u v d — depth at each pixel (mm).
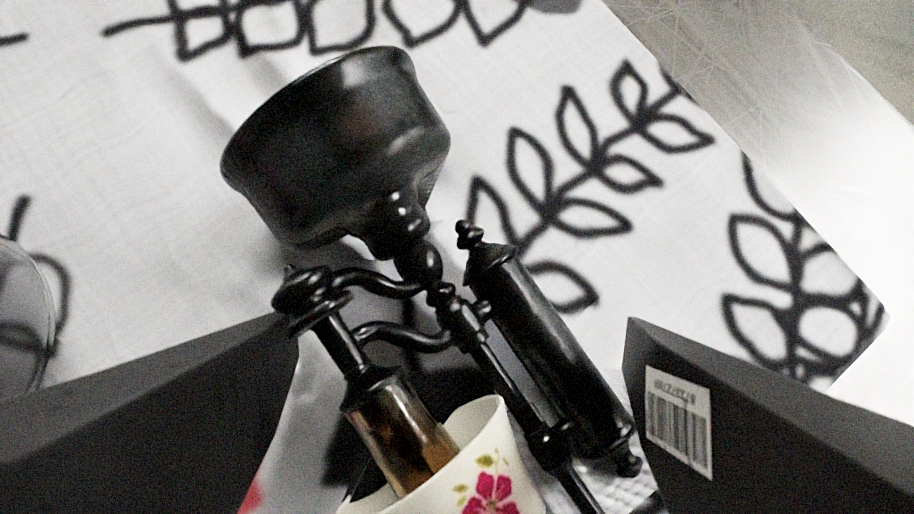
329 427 103
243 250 110
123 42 121
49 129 113
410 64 95
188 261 109
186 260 109
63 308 104
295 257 111
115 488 57
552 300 114
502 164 121
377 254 95
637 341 93
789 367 115
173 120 117
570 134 125
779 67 137
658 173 124
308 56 124
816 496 53
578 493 95
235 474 79
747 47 138
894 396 116
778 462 58
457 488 75
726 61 136
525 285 99
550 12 134
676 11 139
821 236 124
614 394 100
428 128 89
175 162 114
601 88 129
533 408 102
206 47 122
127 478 58
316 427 102
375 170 83
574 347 99
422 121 88
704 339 115
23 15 120
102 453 55
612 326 113
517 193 120
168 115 117
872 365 118
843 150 132
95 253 107
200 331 105
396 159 84
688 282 118
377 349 107
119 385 62
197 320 106
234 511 80
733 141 129
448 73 126
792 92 136
